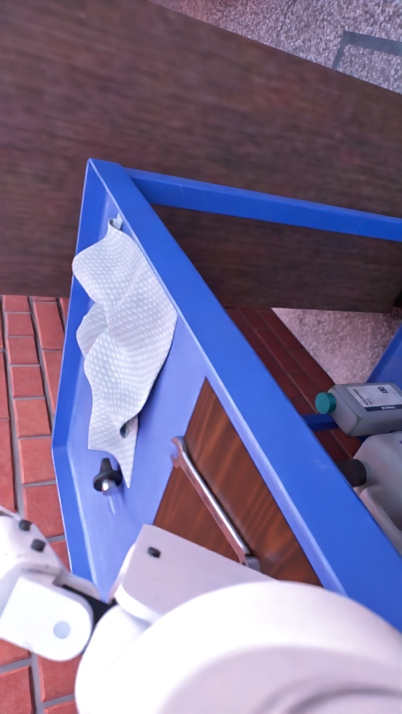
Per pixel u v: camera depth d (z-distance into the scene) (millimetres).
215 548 315
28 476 822
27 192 603
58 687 588
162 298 397
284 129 686
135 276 448
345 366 1331
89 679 93
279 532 248
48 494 804
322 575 219
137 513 468
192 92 607
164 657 66
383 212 858
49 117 562
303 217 648
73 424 768
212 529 319
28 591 105
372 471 762
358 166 776
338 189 788
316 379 1357
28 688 578
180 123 624
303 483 203
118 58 552
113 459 548
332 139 727
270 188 737
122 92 576
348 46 1310
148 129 613
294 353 1443
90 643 99
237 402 236
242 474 282
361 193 812
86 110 572
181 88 599
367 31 1247
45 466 849
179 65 582
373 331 1237
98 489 511
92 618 107
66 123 573
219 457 309
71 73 544
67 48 528
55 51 525
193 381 346
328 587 215
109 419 508
